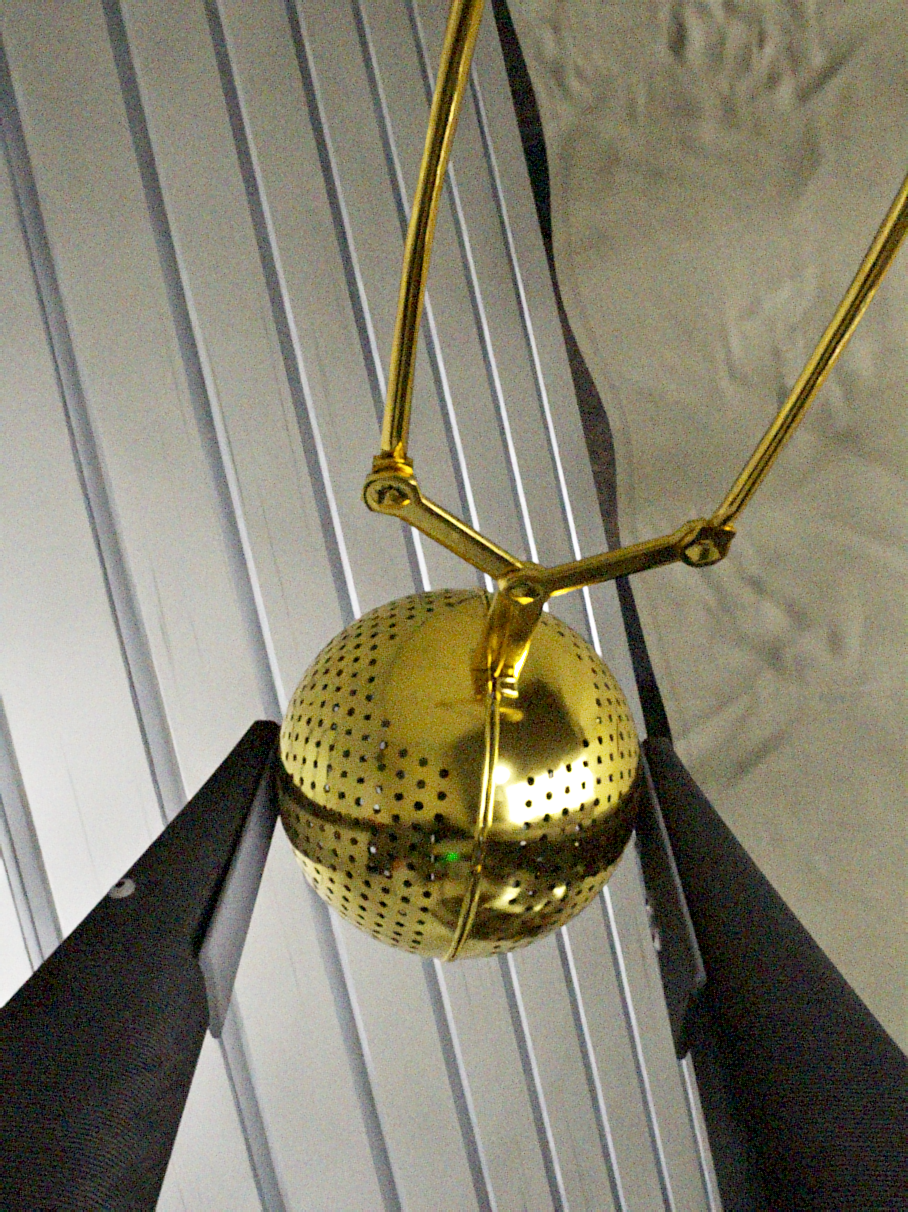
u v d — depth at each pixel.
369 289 0.400
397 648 0.101
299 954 0.313
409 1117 0.345
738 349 0.529
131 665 0.287
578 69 0.550
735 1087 0.077
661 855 0.103
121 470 0.283
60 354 0.280
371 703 0.098
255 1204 0.283
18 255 0.264
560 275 0.554
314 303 0.368
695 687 0.577
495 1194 0.381
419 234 0.059
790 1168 0.069
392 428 0.072
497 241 0.501
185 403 0.307
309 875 0.105
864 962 0.528
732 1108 0.077
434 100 0.052
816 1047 0.078
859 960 0.529
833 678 0.529
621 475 0.582
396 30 0.448
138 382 0.293
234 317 0.331
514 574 0.084
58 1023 0.078
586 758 0.098
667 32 0.517
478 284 0.477
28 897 0.250
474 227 0.482
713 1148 0.081
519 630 0.090
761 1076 0.076
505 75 0.539
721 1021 0.083
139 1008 0.080
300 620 0.337
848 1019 0.081
